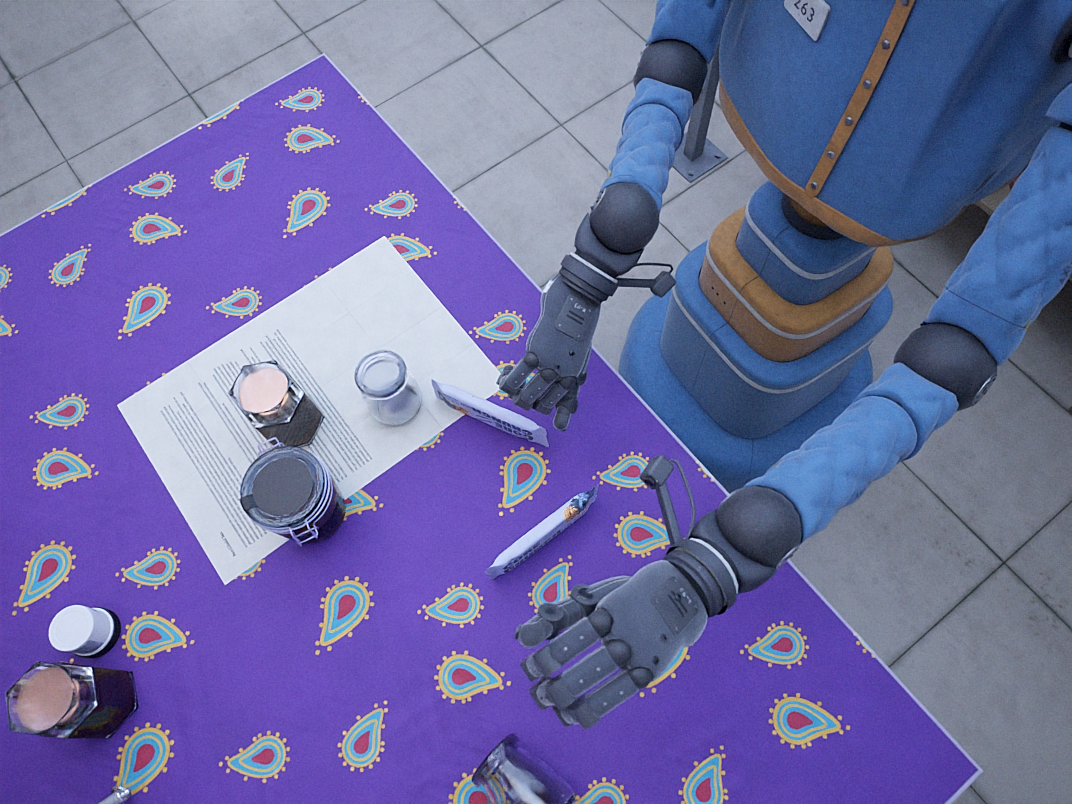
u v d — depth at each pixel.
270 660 0.850
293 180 1.110
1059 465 1.726
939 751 0.791
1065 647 1.575
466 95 2.216
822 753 0.794
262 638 0.859
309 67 1.196
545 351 0.775
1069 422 1.765
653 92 0.895
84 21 2.390
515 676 0.834
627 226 0.753
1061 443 1.746
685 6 0.886
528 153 2.126
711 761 0.795
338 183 1.105
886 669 0.824
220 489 0.929
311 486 0.811
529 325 1.003
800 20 0.836
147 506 0.925
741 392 1.418
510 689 0.829
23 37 2.372
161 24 2.373
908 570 1.647
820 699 0.814
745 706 0.814
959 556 1.655
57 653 0.861
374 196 1.094
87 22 2.388
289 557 0.894
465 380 0.975
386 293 1.030
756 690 0.820
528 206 2.055
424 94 2.224
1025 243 0.676
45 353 1.012
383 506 0.914
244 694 0.837
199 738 0.821
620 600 0.541
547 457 0.931
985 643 1.584
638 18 2.312
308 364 0.992
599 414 0.951
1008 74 0.713
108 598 0.883
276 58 2.300
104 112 2.240
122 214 1.097
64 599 0.884
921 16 0.714
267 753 0.813
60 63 2.323
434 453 0.938
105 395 0.985
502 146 2.139
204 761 0.812
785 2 0.845
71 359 1.007
